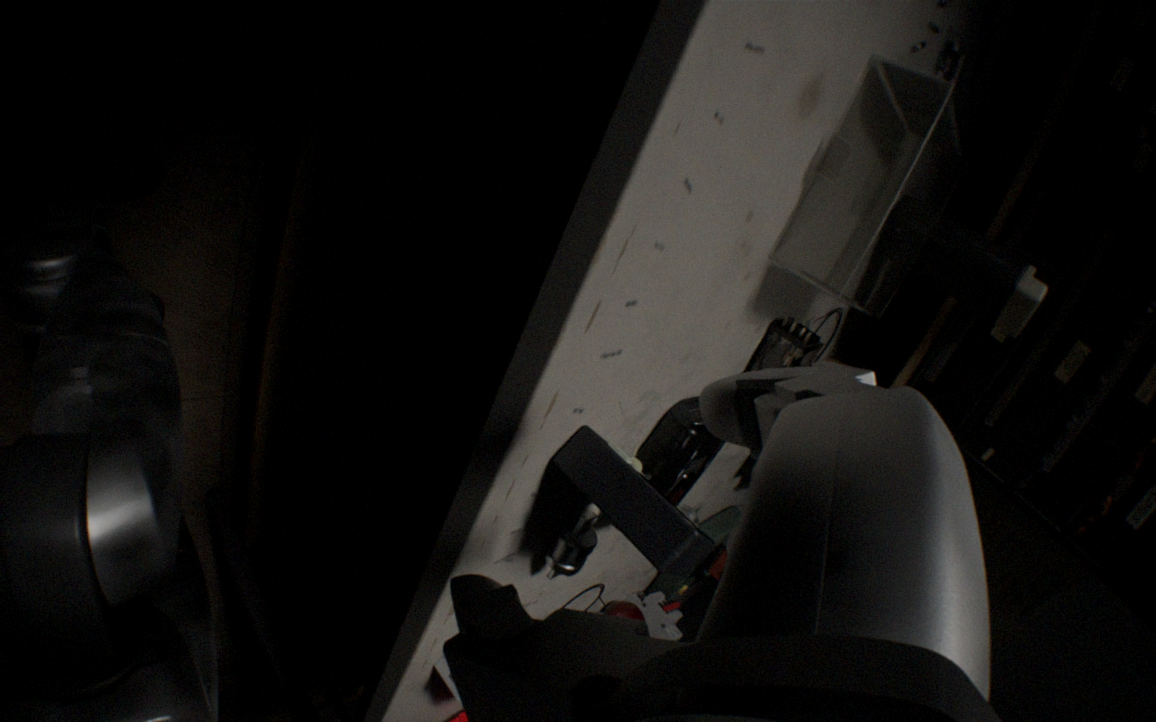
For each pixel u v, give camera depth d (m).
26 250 0.372
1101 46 0.285
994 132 0.532
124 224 0.710
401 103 0.679
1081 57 0.301
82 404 0.270
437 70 0.658
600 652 0.090
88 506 0.215
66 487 0.213
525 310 0.317
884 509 0.060
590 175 0.225
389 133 0.698
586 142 0.269
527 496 0.326
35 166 0.554
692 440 0.353
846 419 0.083
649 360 0.311
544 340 0.256
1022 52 0.441
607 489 0.287
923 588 0.050
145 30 0.563
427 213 0.819
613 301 0.254
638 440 0.372
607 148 0.217
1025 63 0.472
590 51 0.755
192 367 0.932
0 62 0.469
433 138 0.741
